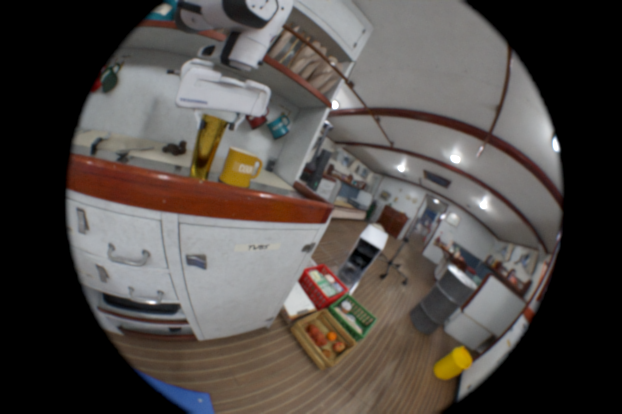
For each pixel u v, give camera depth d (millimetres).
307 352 567
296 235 407
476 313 589
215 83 164
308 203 373
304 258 494
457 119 746
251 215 282
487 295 575
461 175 1484
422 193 4184
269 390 252
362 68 857
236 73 422
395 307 1217
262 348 509
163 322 189
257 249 338
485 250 2209
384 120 1590
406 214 4514
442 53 313
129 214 110
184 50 190
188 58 245
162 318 207
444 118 845
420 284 1883
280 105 629
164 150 284
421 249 4418
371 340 754
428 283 1990
